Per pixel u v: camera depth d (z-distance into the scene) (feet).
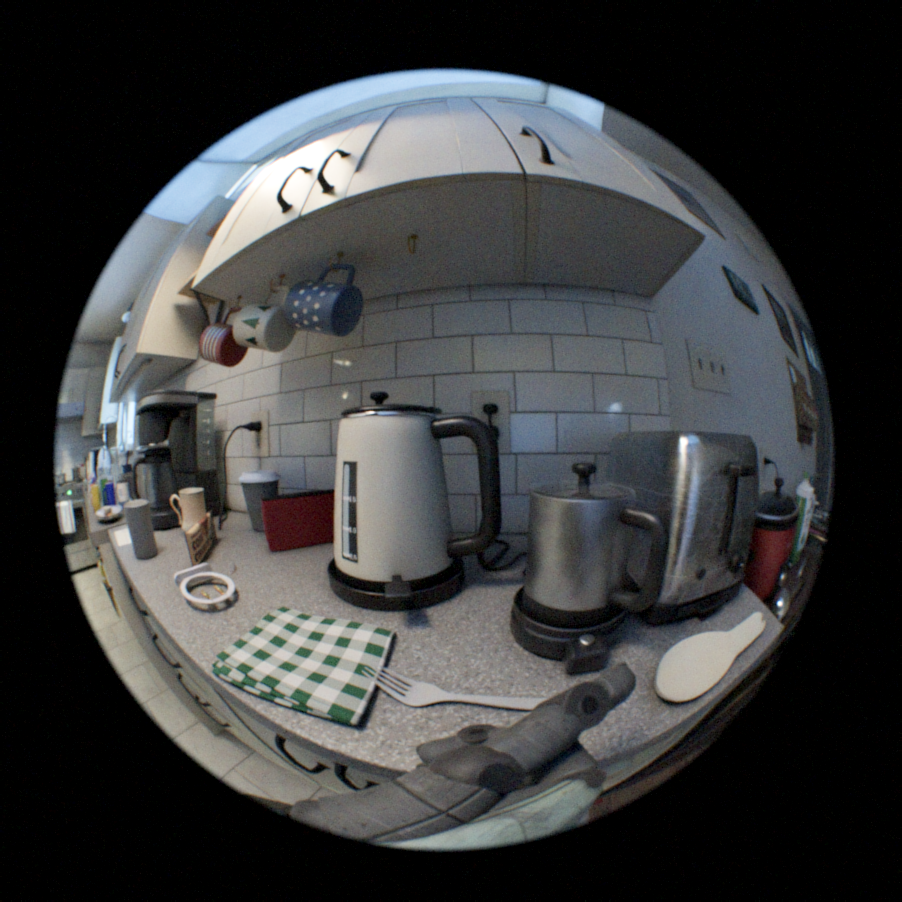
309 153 0.867
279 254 1.132
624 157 0.467
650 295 1.512
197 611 0.718
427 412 1.136
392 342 1.961
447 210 0.992
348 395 2.044
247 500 1.803
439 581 1.116
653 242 0.882
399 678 0.614
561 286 1.702
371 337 1.982
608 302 1.643
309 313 1.166
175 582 0.788
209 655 0.506
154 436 1.444
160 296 1.412
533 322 1.766
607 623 0.643
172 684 0.868
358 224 1.042
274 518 1.494
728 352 1.419
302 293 1.149
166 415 1.559
